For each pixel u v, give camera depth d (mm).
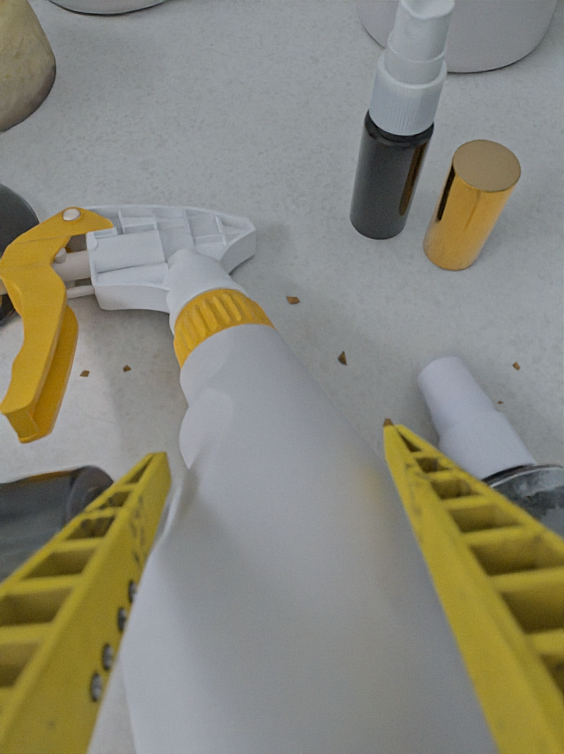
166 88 252
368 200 200
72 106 248
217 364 150
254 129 243
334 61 260
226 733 87
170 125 243
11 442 187
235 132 242
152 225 208
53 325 169
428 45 147
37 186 230
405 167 182
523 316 207
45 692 59
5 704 55
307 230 221
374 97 167
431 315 207
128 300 191
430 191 230
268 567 99
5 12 218
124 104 248
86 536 95
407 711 83
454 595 75
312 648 90
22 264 186
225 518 107
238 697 88
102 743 153
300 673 88
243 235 203
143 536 101
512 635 56
